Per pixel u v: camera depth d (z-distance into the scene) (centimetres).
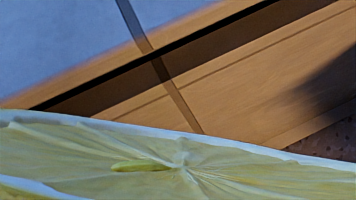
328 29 26.7
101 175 8.4
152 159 9.9
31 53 20.2
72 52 20.2
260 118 34.2
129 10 20.5
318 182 9.7
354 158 40.0
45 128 10.4
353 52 31.2
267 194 8.9
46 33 20.3
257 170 10.3
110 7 20.5
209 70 24.8
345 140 40.2
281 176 9.9
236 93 28.7
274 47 25.7
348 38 29.0
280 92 31.6
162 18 20.4
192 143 11.5
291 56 27.6
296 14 24.3
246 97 29.9
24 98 20.2
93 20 20.4
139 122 26.3
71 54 20.2
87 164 9.0
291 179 9.8
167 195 8.2
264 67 27.3
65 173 8.5
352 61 32.5
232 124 32.8
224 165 10.1
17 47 20.2
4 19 20.4
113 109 23.9
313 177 10.3
